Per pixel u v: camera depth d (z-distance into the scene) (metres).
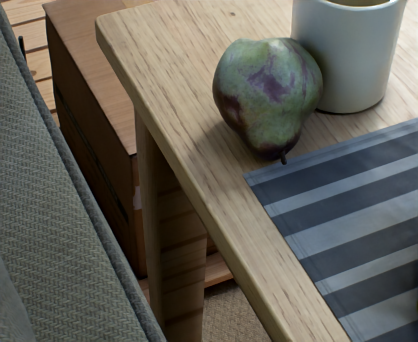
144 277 1.443
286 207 0.591
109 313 0.471
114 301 0.477
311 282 0.548
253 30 0.727
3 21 0.661
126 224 1.389
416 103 0.666
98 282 0.485
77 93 1.435
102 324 0.465
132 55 0.703
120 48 0.709
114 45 0.712
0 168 0.545
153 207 0.836
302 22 0.618
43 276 0.487
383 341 0.517
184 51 0.707
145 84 0.679
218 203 0.594
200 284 0.930
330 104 0.648
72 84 1.450
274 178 0.609
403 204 0.593
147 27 0.729
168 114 0.655
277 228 0.579
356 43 0.606
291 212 0.587
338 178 0.610
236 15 0.742
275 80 0.589
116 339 0.459
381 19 0.596
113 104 1.316
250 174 0.612
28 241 0.504
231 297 1.466
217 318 1.437
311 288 0.545
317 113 0.657
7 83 0.601
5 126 0.571
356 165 0.618
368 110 0.660
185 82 0.681
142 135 0.794
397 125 0.648
